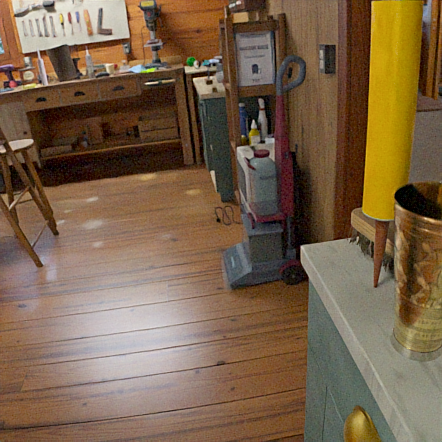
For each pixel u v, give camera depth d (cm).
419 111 166.3
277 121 177.6
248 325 175.3
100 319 187.0
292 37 206.6
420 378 35.0
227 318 180.8
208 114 267.1
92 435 130.3
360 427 40.8
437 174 181.4
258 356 158.3
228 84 245.0
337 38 149.8
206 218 274.9
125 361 161.4
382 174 39.3
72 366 160.5
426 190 35.9
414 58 34.0
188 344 167.9
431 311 33.5
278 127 178.4
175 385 148.4
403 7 31.9
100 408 140.6
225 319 180.3
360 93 147.0
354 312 44.3
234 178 279.5
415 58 34.1
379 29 33.9
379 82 35.8
